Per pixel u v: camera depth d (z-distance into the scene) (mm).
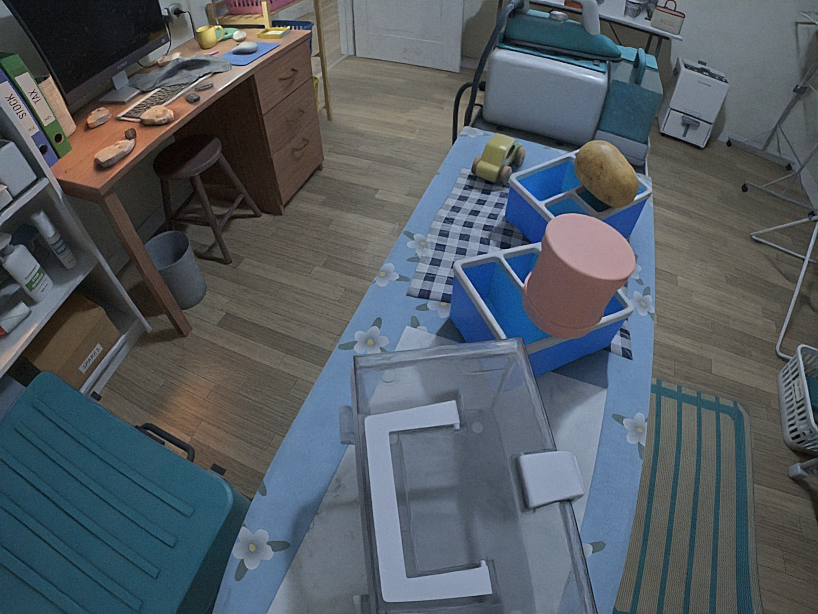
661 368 1531
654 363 1545
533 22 756
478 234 653
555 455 305
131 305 1485
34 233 1204
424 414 330
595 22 726
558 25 749
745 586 1027
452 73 3016
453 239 646
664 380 1496
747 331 1629
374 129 2496
